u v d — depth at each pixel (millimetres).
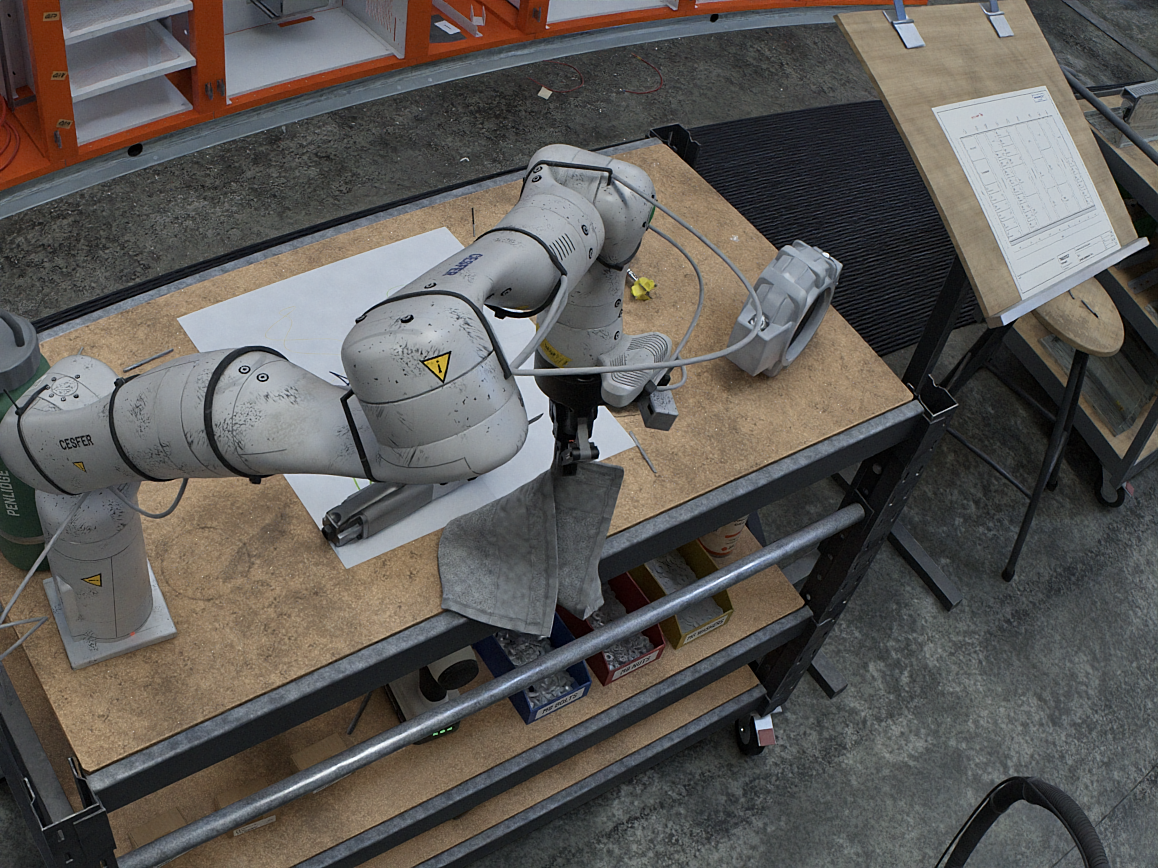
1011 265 1470
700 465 1445
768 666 2184
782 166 3142
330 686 1325
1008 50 1494
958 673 2404
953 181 1435
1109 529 2588
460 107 3224
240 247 2950
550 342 1067
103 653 1322
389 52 3184
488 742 1844
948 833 2243
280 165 3098
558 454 1213
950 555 2540
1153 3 4177
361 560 1384
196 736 1294
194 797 1811
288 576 1376
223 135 3151
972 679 2397
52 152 2942
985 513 2596
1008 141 1479
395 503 1371
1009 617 2467
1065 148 1531
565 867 2235
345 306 1560
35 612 1360
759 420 1479
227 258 2919
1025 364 2616
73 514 1089
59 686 1319
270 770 1828
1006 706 2367
